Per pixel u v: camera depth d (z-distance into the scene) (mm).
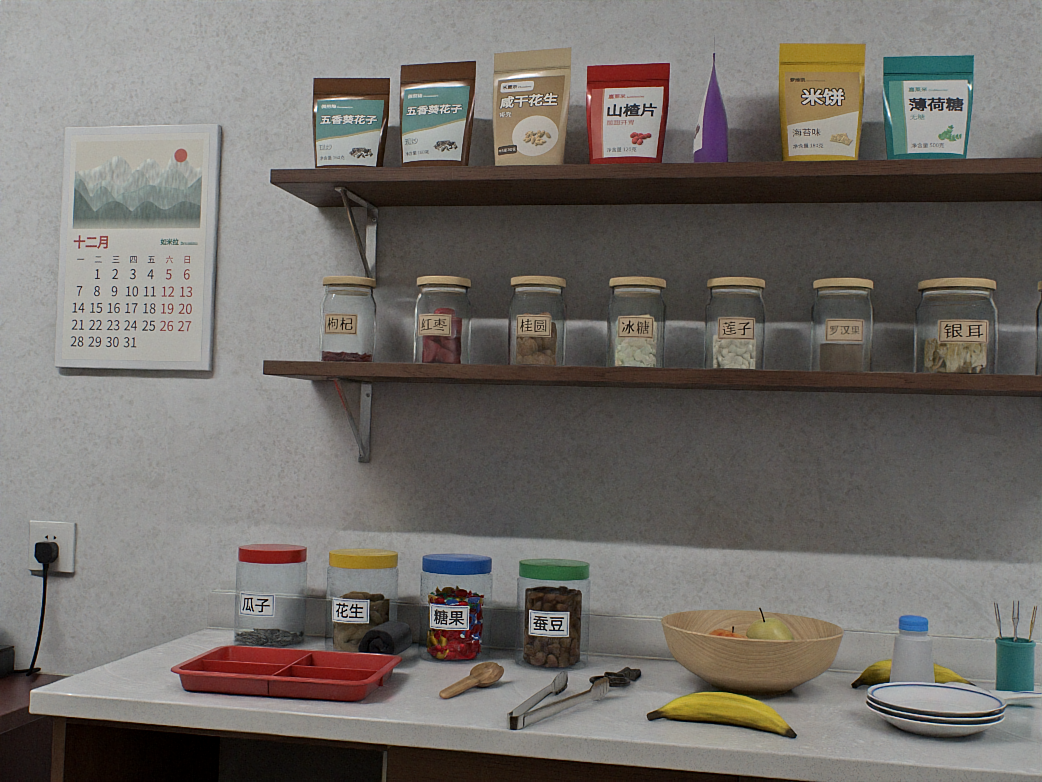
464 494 1879
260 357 1957
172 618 1971
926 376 1563
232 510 1957
